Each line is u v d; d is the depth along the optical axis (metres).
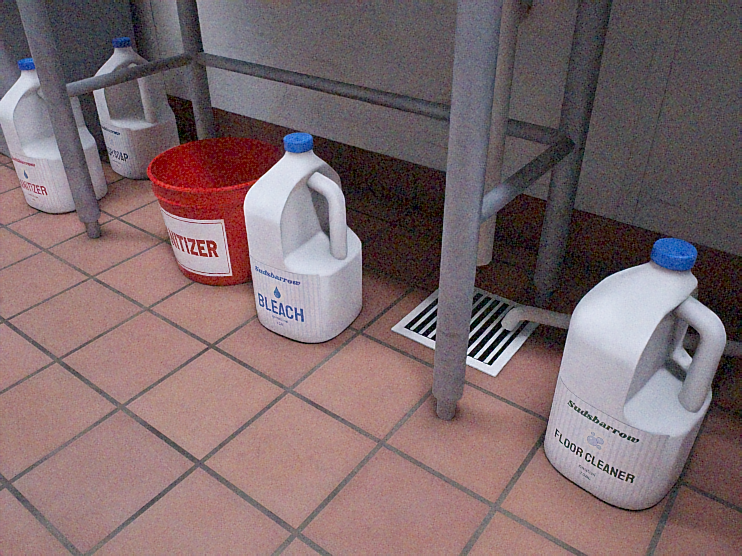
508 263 1.124
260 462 0.751
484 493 0.712
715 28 0.835
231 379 0.873
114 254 1.156
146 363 0.901
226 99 1.509
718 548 0.650
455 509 0.694
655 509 0.692
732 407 0.822
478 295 1.034
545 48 0.988
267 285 0.906
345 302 0.934
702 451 0.760
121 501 0.704
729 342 0.842
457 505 0.699
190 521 0.682
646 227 1.020
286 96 1.382
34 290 1.058
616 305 0.614
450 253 0.662
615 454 0.655
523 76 1.031
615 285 0.630
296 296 0.888
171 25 1.509
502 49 0.729
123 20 1.507
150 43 1.590
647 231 1.019
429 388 0.856
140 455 0.759
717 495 0.706
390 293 1.047
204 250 1.020
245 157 1.144
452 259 0.665
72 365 0.898
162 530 0.673
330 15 1.211
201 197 0.957
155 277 1.090
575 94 0.813
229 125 1.541
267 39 1.340
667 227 0.999
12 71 1.346
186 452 0.763
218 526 0.677
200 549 0.654
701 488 0.714
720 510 0.689
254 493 0.713
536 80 1.021
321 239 0.916
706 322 0.593
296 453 0.762
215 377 0.876
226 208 0.975
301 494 0.712
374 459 0.754
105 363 0.901
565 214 0.907
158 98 1.434
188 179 1.133
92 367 0.894
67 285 1.070
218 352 0.921
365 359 0.907
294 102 1.376
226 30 1.403
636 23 0.892
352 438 0.782
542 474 0.734
